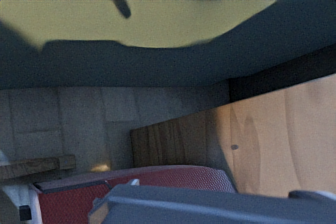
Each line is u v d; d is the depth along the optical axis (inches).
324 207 2.39
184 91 19.61
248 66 16.23
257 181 8.68
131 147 18.61
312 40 13.65
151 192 3.65
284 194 8.05
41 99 17.49
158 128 14.36
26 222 17.24
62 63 12.90
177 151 12.70
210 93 20.05
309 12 10.42
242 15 9.53
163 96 19.23
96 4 7.47
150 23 8.92
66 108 17.78
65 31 9.20
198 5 8.27
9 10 7.42
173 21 8.98
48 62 12.61
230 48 12.54
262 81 18.25
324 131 7.11
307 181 7.53
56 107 17.66
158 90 19.16
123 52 11.61
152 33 9.73
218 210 2.59
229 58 14.02
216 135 9.99
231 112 9.27
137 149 17.56
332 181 7.08
